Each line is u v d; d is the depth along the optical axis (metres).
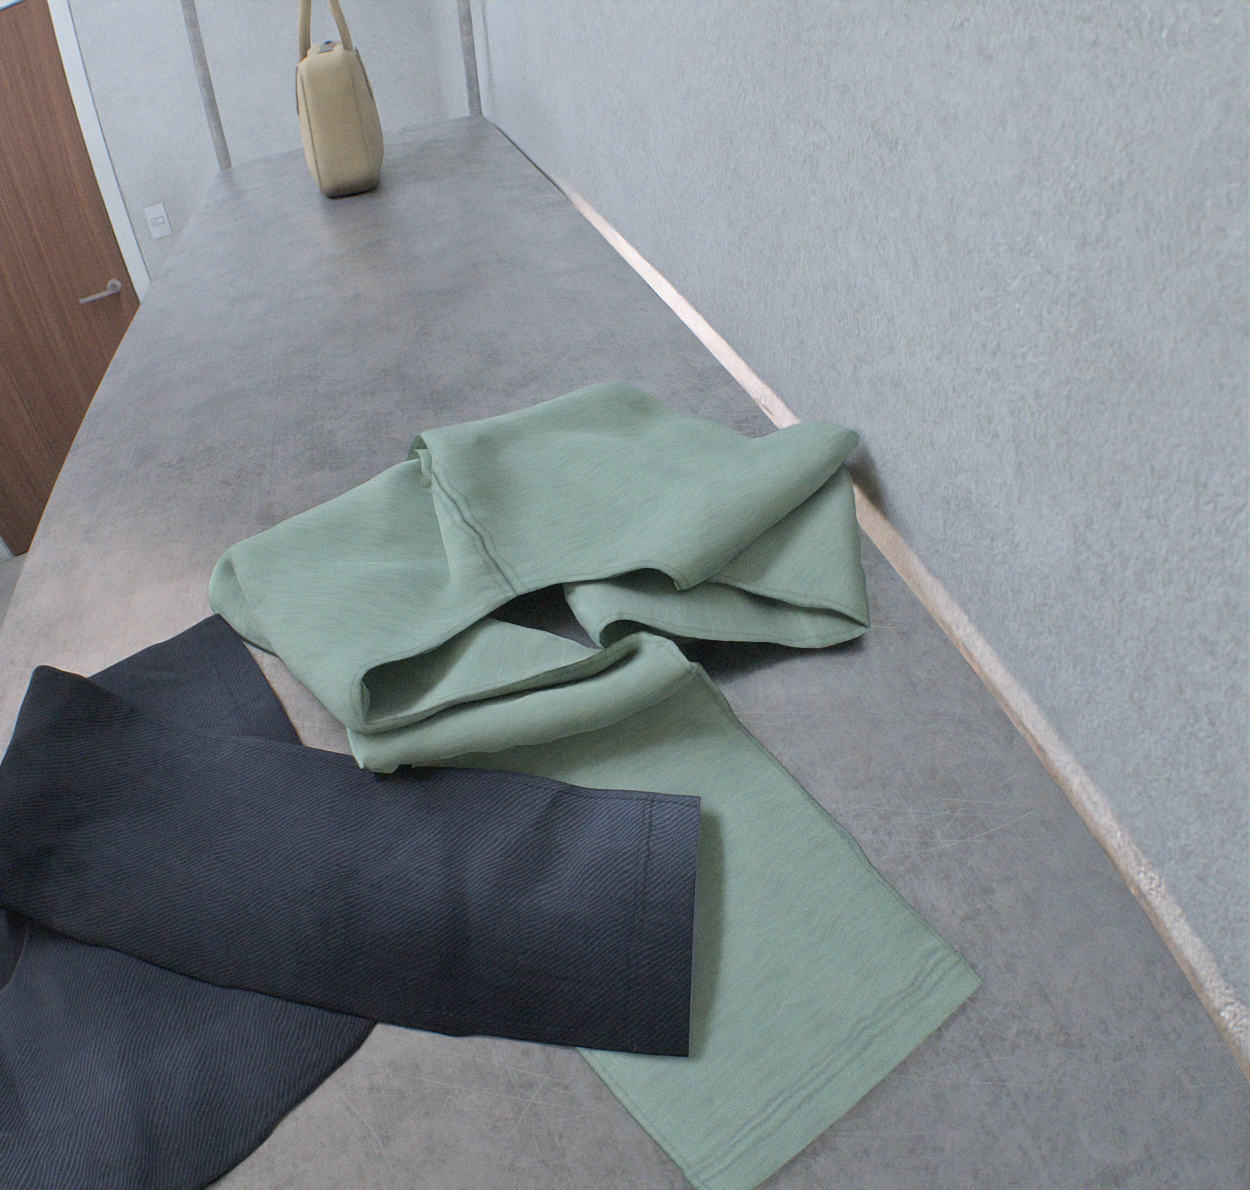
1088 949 0.249
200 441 0.518
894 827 0.295
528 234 0.781
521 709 0.308
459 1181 0.204
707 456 0.456
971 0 0.245
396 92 2.147
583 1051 0.236
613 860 0.277
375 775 0.314
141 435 0.532
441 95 2.177
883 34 0.304
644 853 0.277
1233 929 0.235
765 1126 0.213
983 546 0.360
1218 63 0.160
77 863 0.266
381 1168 0.206
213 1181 0.195
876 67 0.319
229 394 0.566
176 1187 0.188
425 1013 0.244
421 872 0.281
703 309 0.630
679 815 0.289
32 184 1.864
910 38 0.288
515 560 0.384
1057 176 0.244
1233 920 0.235
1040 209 0.259
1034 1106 0.210
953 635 0.404
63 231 2.016
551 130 0.956
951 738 0.324
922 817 0.297
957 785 0.307
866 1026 0.235
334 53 0.824
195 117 1.961
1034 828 0.289
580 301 0.646
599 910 0.265
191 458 0.503
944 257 0.325
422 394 0.543
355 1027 0.240
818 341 0.463
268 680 0.358
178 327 0.677
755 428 0.497
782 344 0.512
